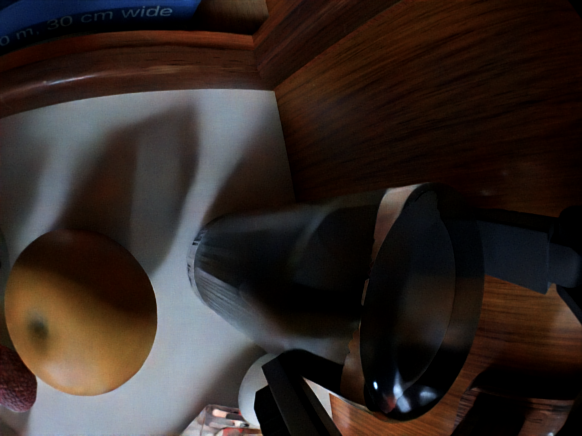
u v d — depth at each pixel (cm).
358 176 14.3
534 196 7.0
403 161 11.8
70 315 6.5
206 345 15.3
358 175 14.3
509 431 5.6
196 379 14.7
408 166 11.6
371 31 11.1
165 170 14.6
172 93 14.8
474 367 9.6
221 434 12.3
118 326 7.6
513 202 7.8
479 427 6.9
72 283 6.9
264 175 17.9
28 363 5.8
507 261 6.4
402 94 10.9
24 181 10.1
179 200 15.0
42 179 10.8
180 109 15.0
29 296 6.1
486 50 7.0
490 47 6.8
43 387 9.5
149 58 9.6
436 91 9.5
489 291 9.0
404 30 9.7
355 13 8.1
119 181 13.2
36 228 10.5
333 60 13.7
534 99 6.1
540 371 6.6
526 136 6.8
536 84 5.8
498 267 6.9
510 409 6.6
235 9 15.7
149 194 14.1
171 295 14.4
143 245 13.8
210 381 15.2
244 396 13.9
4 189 9.4
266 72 12.6
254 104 17.7
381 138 12.5
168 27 12.5
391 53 10.7
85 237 8.5
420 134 10.7
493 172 8.3
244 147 17.2
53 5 6.3
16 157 9.8
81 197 12.0
